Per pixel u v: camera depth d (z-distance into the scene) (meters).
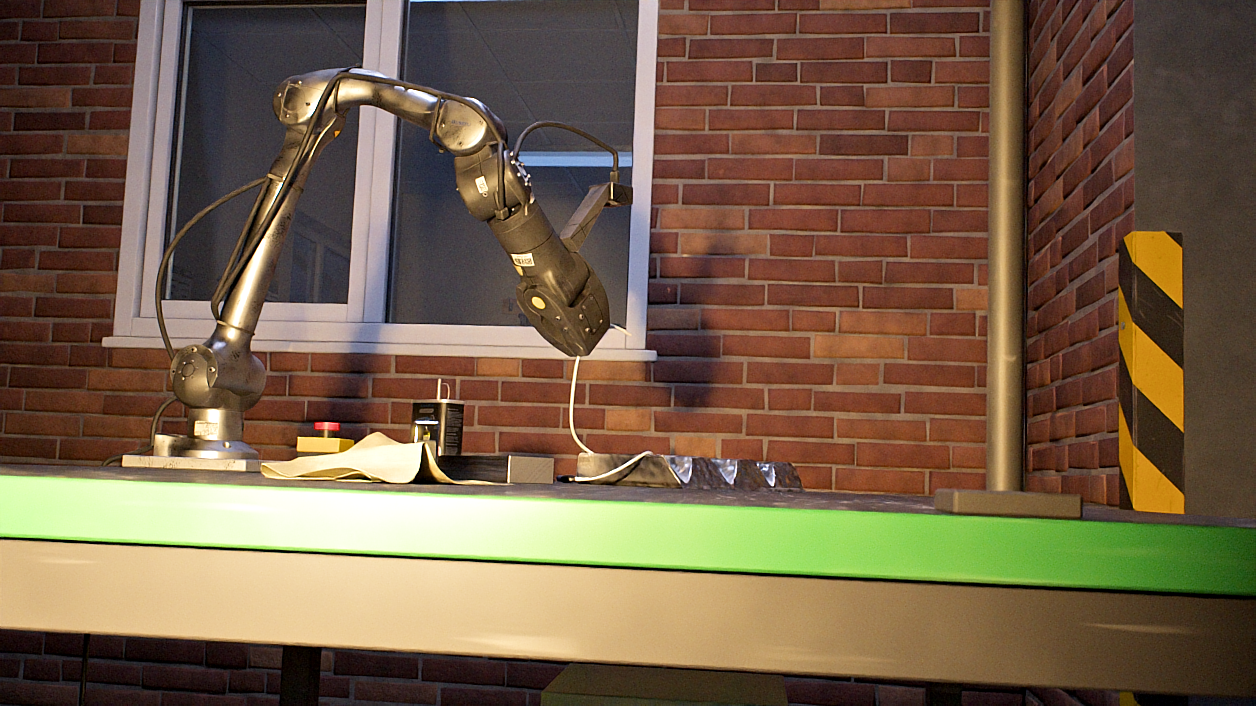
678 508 0.562
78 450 3.019
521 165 1.382
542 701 1.479
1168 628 0.542
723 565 0.557
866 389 2.789
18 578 0.604
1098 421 2.117
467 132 1.356
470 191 1.351
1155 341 1.890
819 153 2.861
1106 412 2.067
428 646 0.578
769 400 2.814
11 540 0.606
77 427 3.029
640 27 2.947
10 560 0.605
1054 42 2.555
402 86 1.377
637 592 0.570
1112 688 0.542
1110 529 0.540
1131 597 0.545
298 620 0.586
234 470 1.358
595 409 2.864
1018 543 0.544
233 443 1.420
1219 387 1.874
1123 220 1.998
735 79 2.905
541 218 1.392
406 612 0.581
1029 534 0.543
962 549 0.546
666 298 2.868
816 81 2.879
